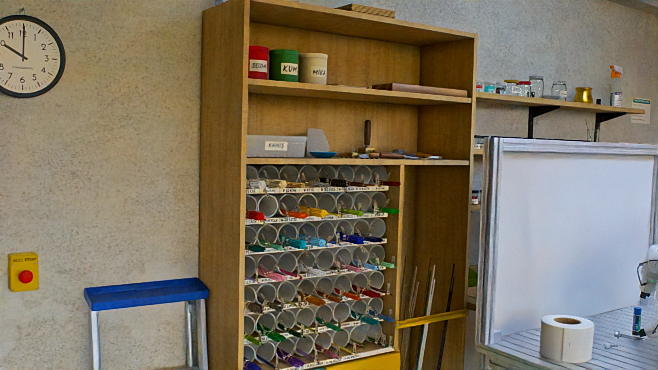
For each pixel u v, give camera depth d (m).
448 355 2.574
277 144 2.060
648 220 2.567
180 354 2.200
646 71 3.734
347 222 2.246
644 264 2.087
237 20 1.921
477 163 2.962
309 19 2.164
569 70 3.308
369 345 2.309
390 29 2.311
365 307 2.315
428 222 2.662
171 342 2.178
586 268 2.346
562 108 3.196
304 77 2.146
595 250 2.370
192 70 2.152
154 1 2.061
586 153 2.295
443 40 2.514
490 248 1.983
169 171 2.133
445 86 2.566
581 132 3.403
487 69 2.957
